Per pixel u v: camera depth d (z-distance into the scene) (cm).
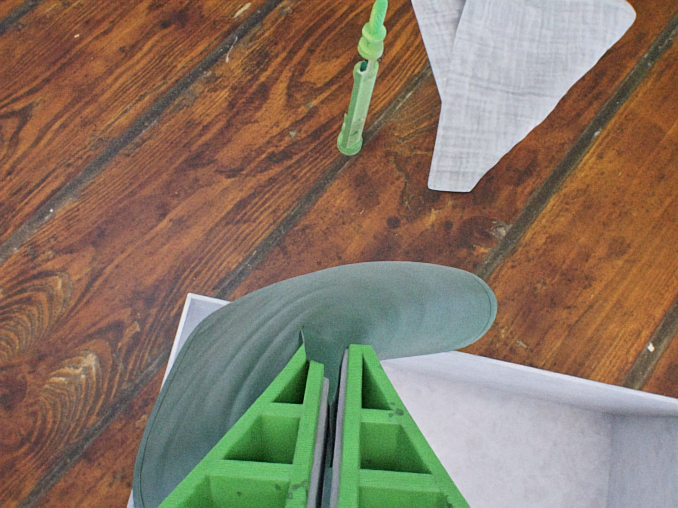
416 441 7.8
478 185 39.6
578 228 39.4
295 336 11.0
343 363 9.5
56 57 39.4
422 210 38.7
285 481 7.1
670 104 42.7
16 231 36.0
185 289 36.0
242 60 40.6
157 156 38.1
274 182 38.4
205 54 40.5
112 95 39.0
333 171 38.9
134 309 35.4
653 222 40.0
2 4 40.2
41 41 39.7
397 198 38.8
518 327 37.1
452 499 6.9
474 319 19.6
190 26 41.0
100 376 34.2
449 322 17.1
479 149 39.2
